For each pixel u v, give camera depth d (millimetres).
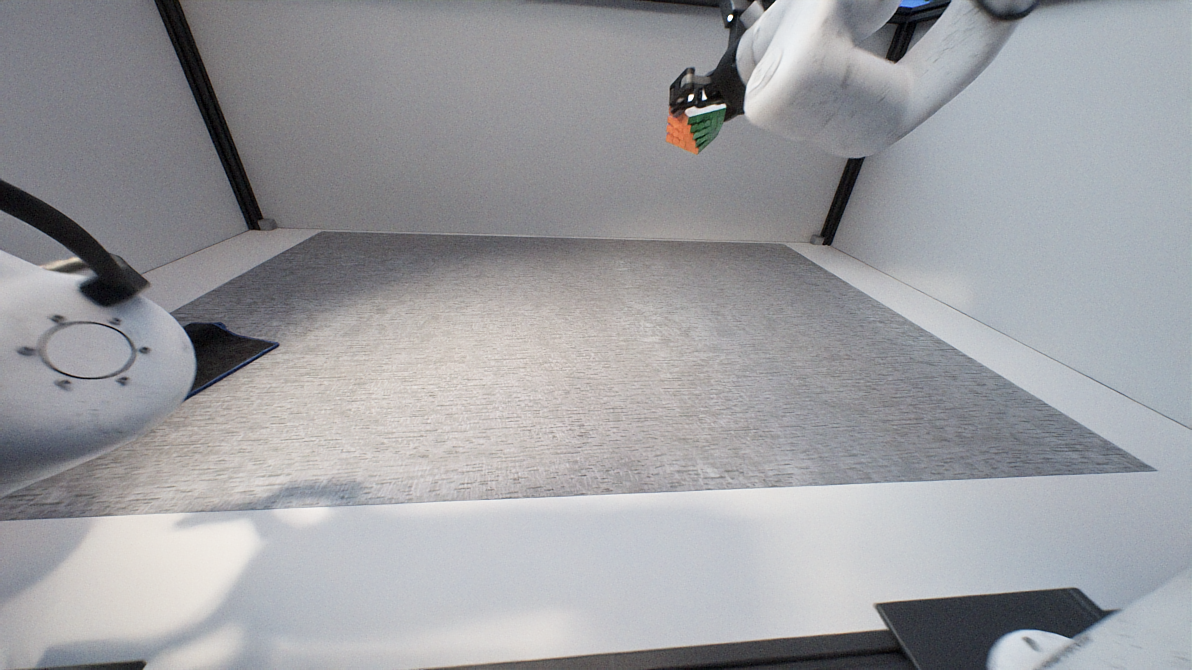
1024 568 347
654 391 537
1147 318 569
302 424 449
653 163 1075
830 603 313
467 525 354
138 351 153
